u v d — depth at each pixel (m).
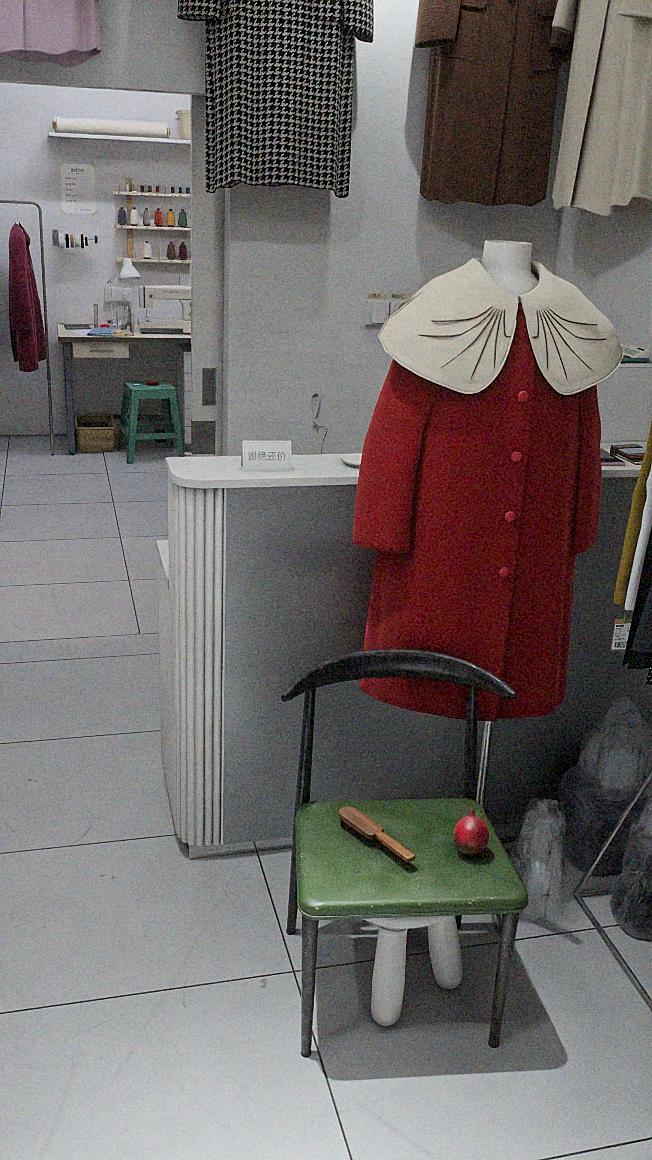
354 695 2.791
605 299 3.616
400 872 2.188
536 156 3.643
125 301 6.991
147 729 3.532
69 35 3.138
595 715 3.015
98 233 6.826
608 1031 2.366
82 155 6.636
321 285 3.792
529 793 3.059
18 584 4.674
